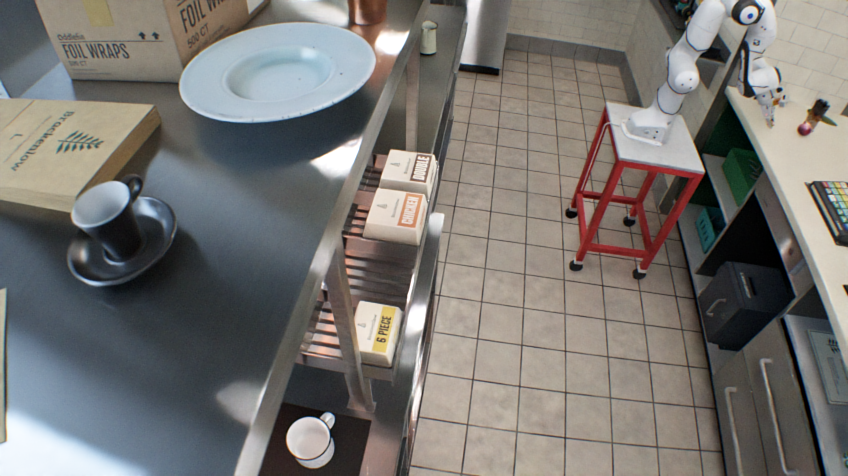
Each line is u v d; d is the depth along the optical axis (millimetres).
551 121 3291
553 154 3044
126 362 385
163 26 606
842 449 1165
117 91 672
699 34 1537
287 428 963
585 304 2292
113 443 337
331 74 640
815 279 1316
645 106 3192
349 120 623
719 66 2120
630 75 3566
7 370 367
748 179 2039
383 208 1062
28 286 429
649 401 1962
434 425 1882
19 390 356
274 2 891
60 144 540
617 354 2114
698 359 2098
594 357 2103
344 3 887
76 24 614
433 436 1852
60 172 504
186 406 364
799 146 1752
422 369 1865
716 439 1839
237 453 315
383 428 978
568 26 3737
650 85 3121
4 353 377
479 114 3301
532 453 1814
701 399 1964
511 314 2243
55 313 411
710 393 1983
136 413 356
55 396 357
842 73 1831
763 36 1491
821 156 1720
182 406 364
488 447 1828
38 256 456
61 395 358
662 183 2727
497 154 3016
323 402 1009
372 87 679
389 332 887
